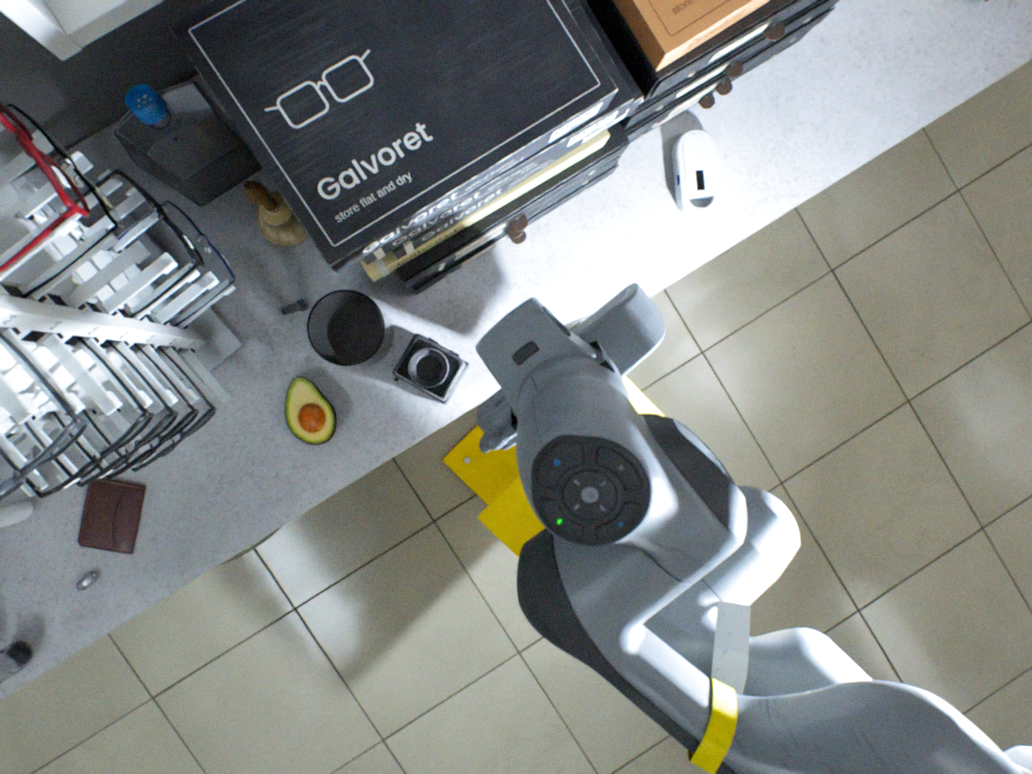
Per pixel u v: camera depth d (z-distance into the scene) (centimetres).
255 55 59.5
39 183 89.9
